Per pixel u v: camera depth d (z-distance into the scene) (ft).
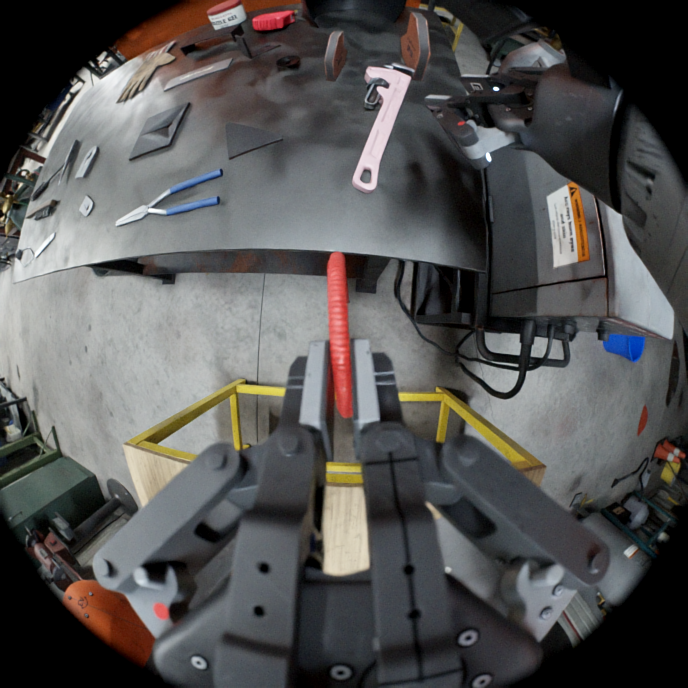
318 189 0.889
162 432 1.814
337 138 0.862
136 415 4.088
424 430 3.929
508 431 3.900
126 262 2.623
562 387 3.798
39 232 0.924
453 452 0.178
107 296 3.884
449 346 3.798
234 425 3.545
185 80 0.798
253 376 3.923
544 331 1.805
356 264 2.946
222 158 0.879
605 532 2.438
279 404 3.951
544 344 3.740
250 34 0.757
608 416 3.820
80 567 2.005
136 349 3.957
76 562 1.780
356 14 0.718
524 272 1.287
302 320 3.824
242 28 0.697
